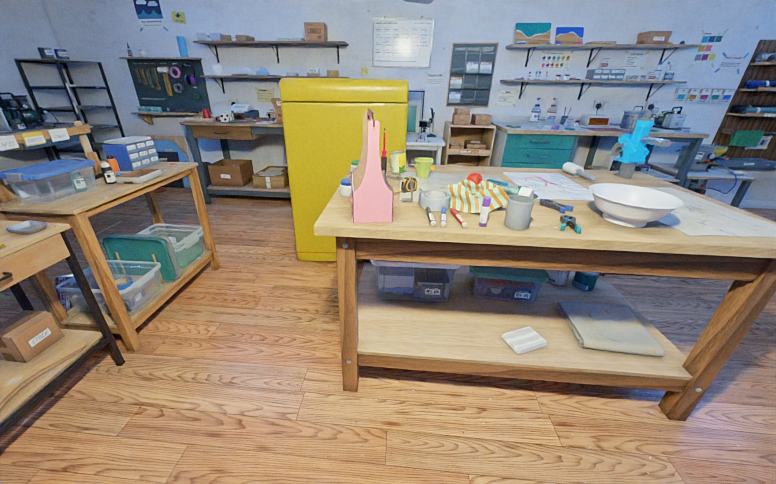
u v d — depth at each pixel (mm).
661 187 1435
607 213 1052
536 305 1610
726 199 3576
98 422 1285
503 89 3361
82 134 1674
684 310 1965
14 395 1175
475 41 3197
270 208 3469
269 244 2703
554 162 3030
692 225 1048
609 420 1315
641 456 1189
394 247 1094
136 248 1832
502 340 1388
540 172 1663
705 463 1169
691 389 1235
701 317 1908
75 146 3723
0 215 1323
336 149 2085
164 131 3902
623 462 1169
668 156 3499
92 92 3774
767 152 3380
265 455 1178
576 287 1748
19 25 3211
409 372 1523
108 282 1449
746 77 3110
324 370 1528
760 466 1162
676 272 1038
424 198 1145
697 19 2960
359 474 1124
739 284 1073
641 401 1396
